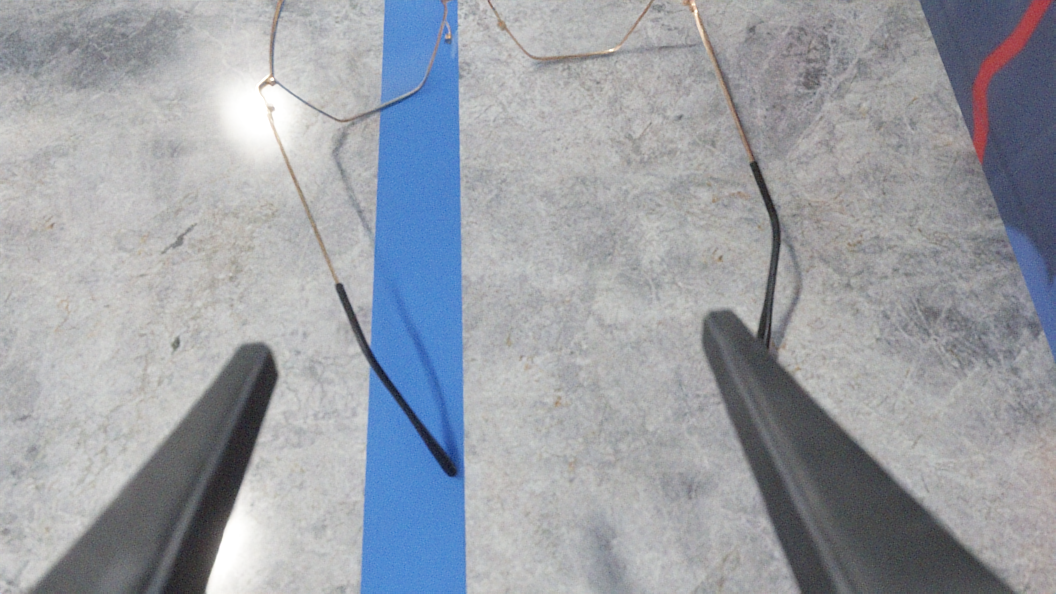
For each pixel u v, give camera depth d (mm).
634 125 264
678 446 215
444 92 270
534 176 255
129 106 268
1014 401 221
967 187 253
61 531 206
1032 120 230
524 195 252
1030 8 228
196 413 92
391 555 203
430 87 271
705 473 212
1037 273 232
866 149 259
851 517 73
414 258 241
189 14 287
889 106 267
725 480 211
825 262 241
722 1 289
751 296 235
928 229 246
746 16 286
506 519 207
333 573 201
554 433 217
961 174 255
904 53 278
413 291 236
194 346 229
